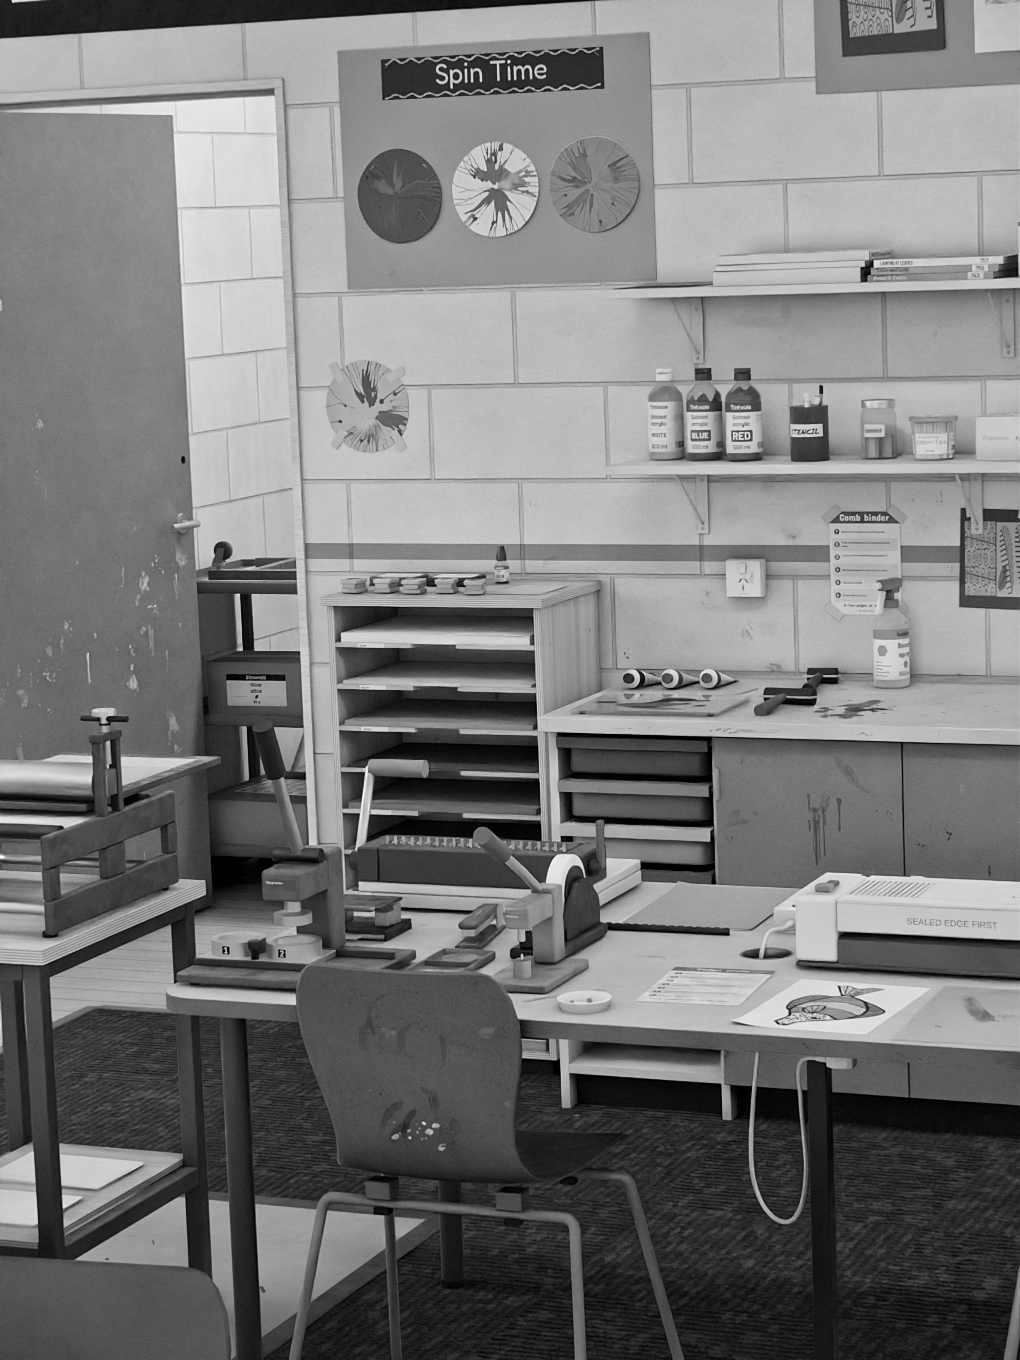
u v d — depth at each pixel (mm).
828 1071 4789
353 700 6912
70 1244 5034
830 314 6652
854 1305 5317
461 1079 4500
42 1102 4964
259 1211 5935
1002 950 4577
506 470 6972
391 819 7098
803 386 6695
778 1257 5573
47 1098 4962
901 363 6610
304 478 7157
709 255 6732
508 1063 4469
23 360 7776
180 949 5368
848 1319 5251
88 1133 6497
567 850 5115
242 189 9129
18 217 7742
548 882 4866
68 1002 7604
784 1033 4339
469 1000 4449
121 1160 5406
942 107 6505
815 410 6515
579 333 6865
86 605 8040
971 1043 4252
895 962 4640
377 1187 4672
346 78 6984
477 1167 4554
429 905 5172
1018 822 6092
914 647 6682
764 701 6339
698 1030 4374
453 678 6801
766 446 6743
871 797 6195
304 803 8575
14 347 7742
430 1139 4553
